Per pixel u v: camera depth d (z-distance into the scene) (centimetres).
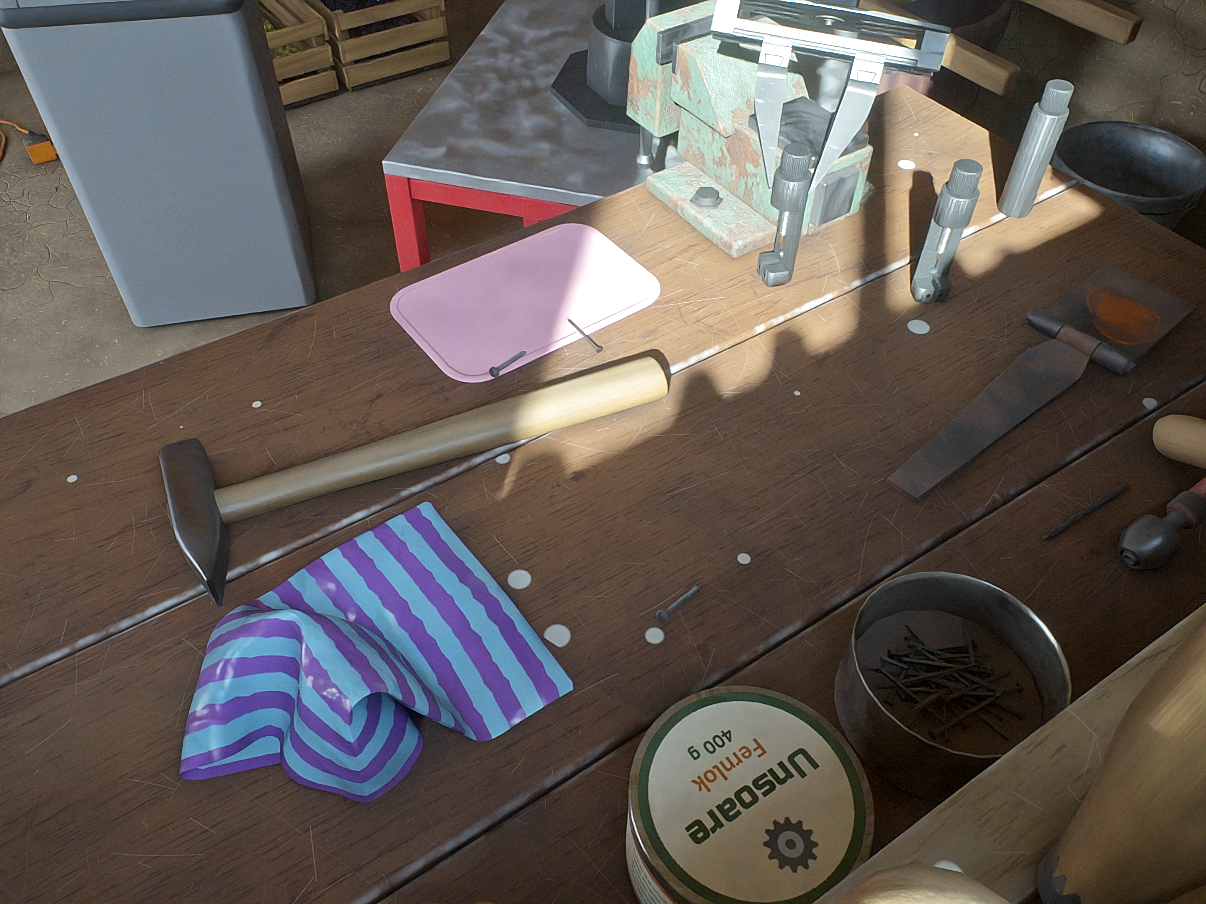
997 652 51.0
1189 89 203.4
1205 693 15.5
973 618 52.3
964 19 222.9
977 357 69.4
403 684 45.5
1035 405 65.6
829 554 57.7
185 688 51.4
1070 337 69.3
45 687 51.4
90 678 51.7
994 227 80.0
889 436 64.2
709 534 58.5
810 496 60.6
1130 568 57.3
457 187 107.4
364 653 45.7
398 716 47.4
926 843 22.9
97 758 48.8
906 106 93.0
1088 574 57.0
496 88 118.4
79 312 201.0
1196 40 198.7
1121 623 54.8
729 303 73.2
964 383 67.6
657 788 41.7
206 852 45.8
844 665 50.0
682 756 42.6
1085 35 216.6
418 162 107.2
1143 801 17.4
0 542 57.6
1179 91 205.1
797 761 42.6
